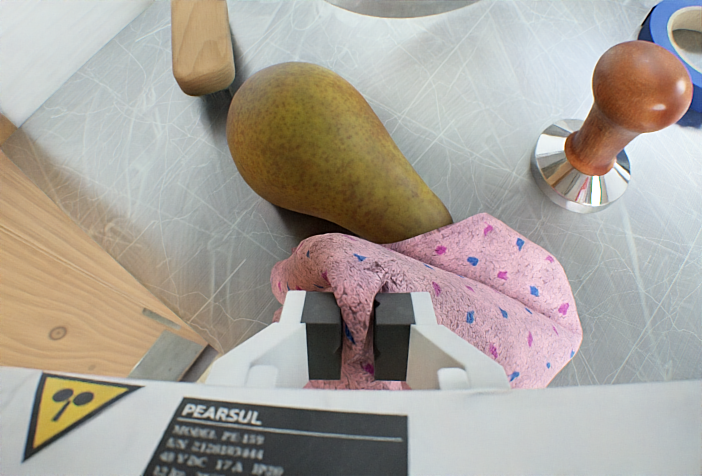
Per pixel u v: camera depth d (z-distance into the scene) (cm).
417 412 6.9
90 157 27.8
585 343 22.2
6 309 48.1
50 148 28.3
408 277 14.0
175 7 27.7
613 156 22.3
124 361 78.0
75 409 6.8
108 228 25.9
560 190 24.1
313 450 6.3
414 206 20.3
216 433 6.5
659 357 21.6
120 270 50.1
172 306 24.0
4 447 6.0
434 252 20.2
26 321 52.0
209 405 7.0
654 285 23.0
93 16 31.6
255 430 6.6
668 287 22.9
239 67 29.8
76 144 28.3
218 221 25.7
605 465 5.8
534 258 20.1
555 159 24.3
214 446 6.3
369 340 11.9
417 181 20.8
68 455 6.0
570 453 6.1
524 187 25.6
